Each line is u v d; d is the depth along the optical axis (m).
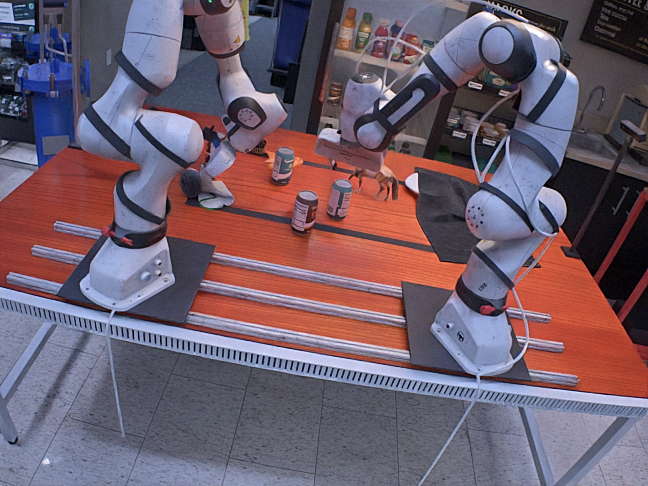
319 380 1.933
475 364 1.030
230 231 1.327
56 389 1.605
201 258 1.160
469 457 1.749
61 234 1.157
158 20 0.803
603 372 1.142
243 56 6.048
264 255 1.268
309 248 1.338
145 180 0.898
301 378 1.923
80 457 1.419
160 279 1.051
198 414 1.676
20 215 1.181
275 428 1.700
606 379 1.122
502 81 2.497
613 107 2.663
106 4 3.166
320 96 2.028
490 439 1.839
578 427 1.966
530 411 1.716
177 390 1.741
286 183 1.605
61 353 1.742
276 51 4.881
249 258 1.244
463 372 1.025
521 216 0.882
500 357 1.036
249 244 1.295
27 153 2.944
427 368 1.045
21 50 2.889
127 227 0.957
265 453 1.605
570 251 1.632
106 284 0.953
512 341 1.138
